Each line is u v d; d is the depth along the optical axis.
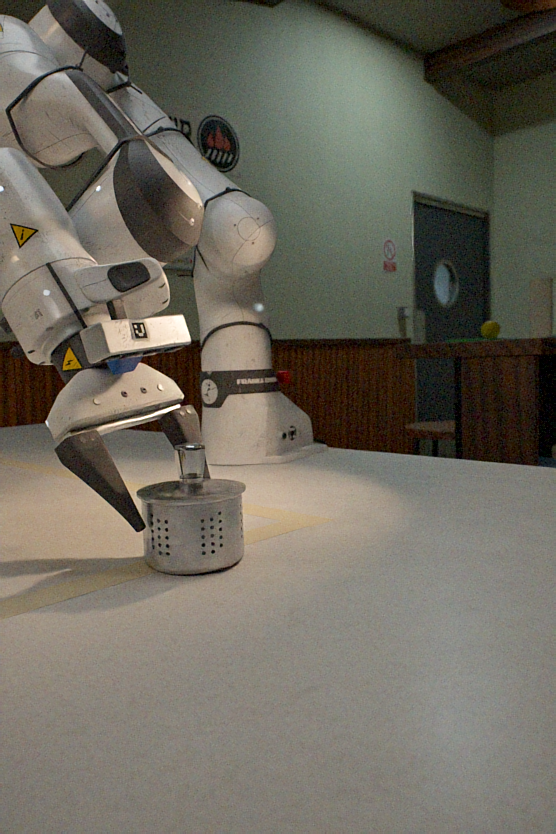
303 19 3.588
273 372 1.025
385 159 4.146
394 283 4.266
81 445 0.479
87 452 0.480
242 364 0.985
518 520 0.607
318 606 0.416
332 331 3.861
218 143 3.212
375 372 4.146
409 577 0.464
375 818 0.224
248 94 3.337
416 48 4.284
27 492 0.832
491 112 5.043
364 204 4.019
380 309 4.174
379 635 0.370
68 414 0.482
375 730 0.277
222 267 0.947
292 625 0.388
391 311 4.256
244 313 0.989
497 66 4.602
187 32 3.062
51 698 0.313
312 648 0.357
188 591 0.452
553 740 0.265
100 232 0.588
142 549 0.558
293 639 0.369
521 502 0.678
